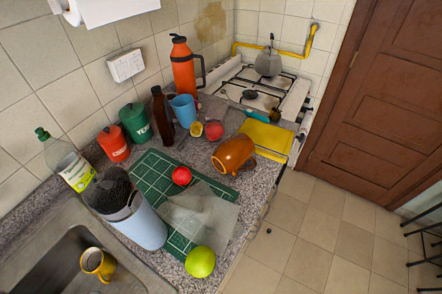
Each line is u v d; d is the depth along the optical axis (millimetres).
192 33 808
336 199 1440
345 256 1135
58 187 513
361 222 1287
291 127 707
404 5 596
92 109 553
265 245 1239
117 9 338
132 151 647
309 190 1515
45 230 443
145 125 632
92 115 561
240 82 1043
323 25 829
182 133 700
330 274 1069
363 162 1220
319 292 1004
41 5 322
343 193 1473
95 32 457
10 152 379
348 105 1033
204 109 797
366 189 1345
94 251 508
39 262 391
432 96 728
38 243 416
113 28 497
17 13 292
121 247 422
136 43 591
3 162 370
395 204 1243
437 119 778
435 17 554
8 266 369
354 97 980
